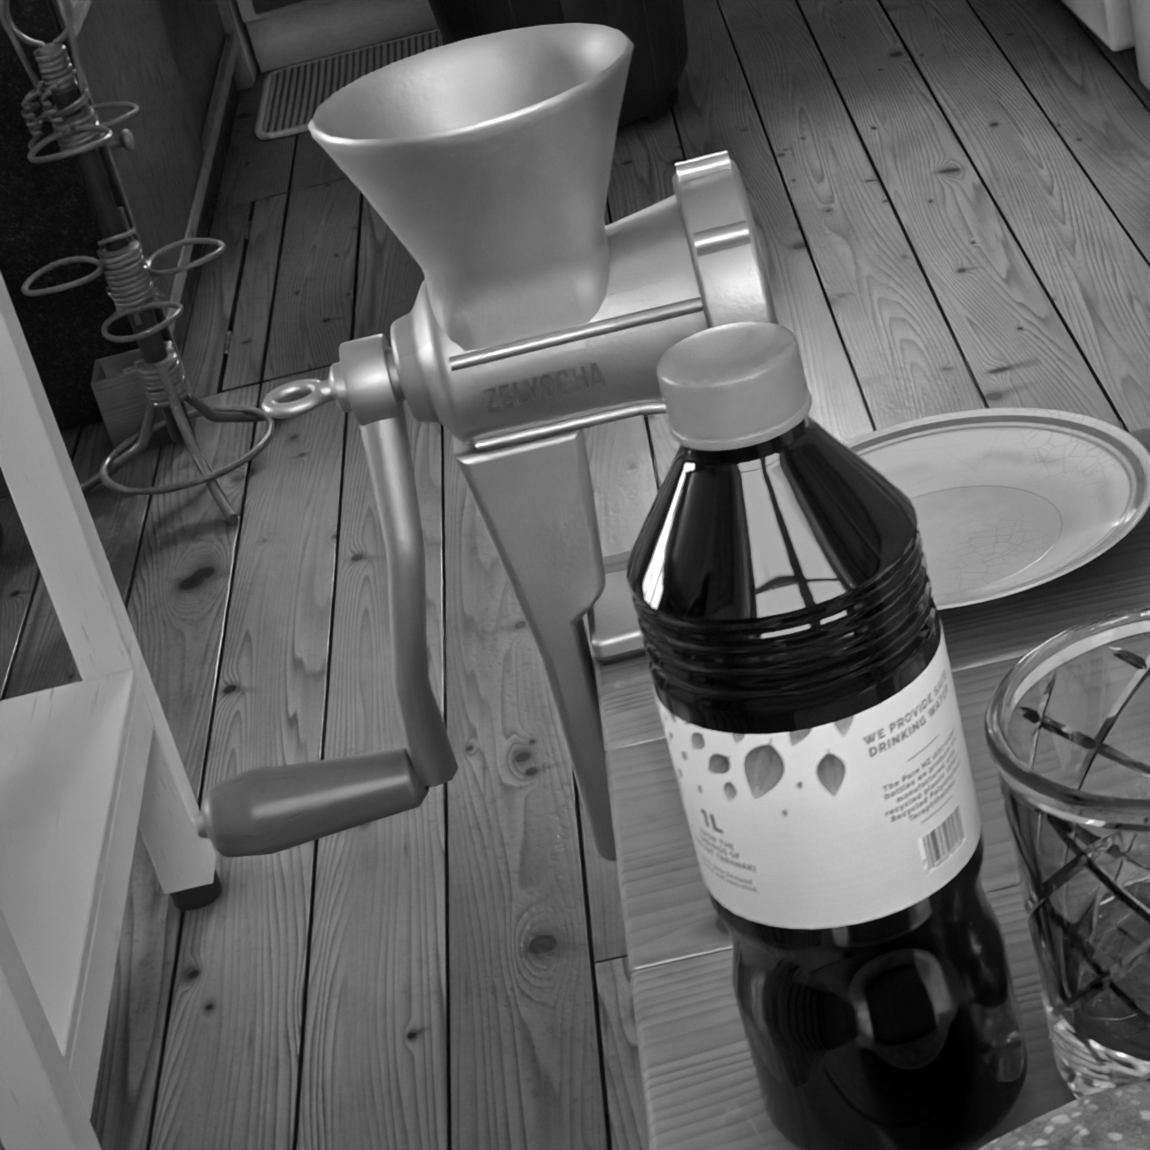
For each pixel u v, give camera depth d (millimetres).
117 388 3029
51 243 3073
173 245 2896
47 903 1784
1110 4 3230
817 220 3191
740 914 576
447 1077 1897
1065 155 3179
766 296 772
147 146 3317
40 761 1964
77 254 3081
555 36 805
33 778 1944
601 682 839
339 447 2938
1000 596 790
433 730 870
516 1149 1804
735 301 772
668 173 3468
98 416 3178
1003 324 2795
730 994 681
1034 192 3099
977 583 826
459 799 2221
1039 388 2640
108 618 2041
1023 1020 644
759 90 3677
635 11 3554
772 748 544
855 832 553
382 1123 1865
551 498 830
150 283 2846
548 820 2159
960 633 812
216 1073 1965
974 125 3346
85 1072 1662
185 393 2902
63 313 3114
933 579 835
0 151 3019
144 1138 1917
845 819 552
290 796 879
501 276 778
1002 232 3016
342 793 878
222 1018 2025
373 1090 1901
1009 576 825
